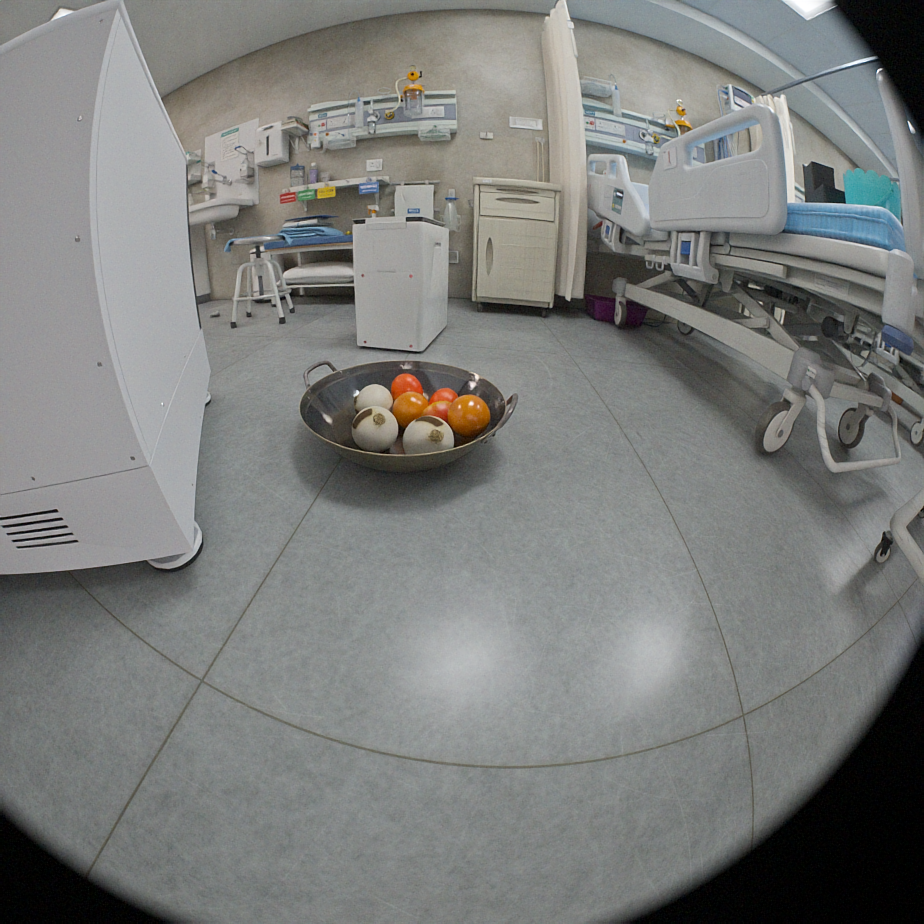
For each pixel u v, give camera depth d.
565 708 0.192
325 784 0.137
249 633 0.281
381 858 0.067
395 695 0.229
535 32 1.304
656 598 0.281
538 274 1.653
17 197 0.113
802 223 0.265
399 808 0.118
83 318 0.189
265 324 1.658
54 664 0.146
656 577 0.310
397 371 0.808
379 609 0.326
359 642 0.285
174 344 0.460
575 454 0.589
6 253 0.125
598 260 1.955
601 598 0.305
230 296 2.745
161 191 0.384
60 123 0.109
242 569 0.363
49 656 0.151
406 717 0.207
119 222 0.227
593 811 0.078
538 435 0.660
